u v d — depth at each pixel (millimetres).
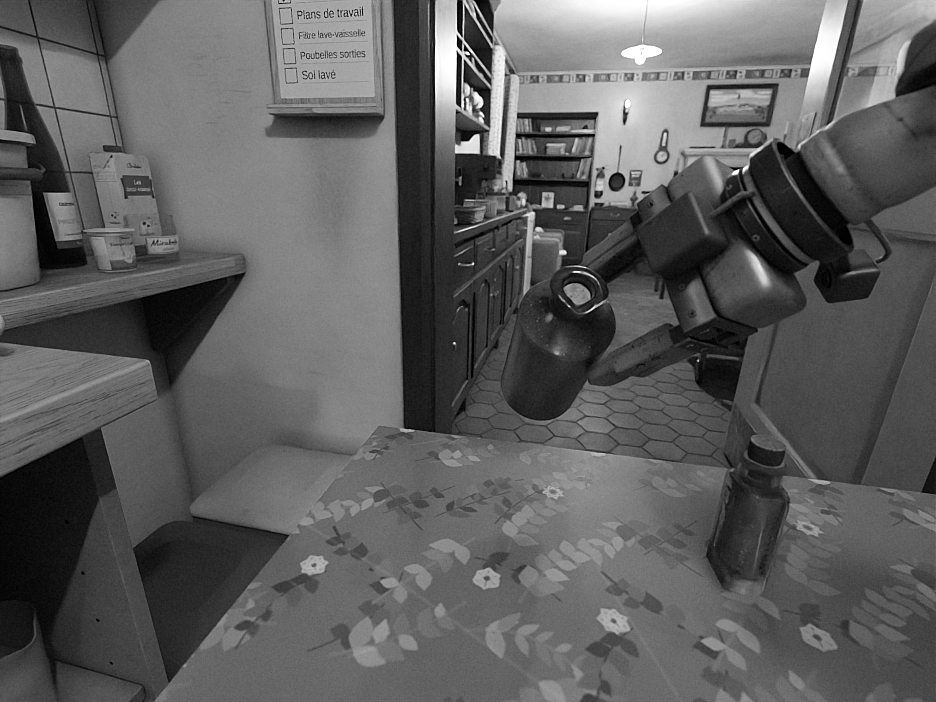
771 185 223
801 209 216
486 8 3419
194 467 1264
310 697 220
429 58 808
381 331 1008
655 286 5203
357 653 241
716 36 4611
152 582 712
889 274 1069
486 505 356
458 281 1836
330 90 859
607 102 6094
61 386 350
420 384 1011
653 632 256
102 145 958
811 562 308
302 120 901
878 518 352
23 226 648
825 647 250
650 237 261
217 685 224
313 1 818
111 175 894
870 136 201
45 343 896
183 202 1016
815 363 1347
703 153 5810
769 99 5700
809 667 239
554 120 6287
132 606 484
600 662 239
